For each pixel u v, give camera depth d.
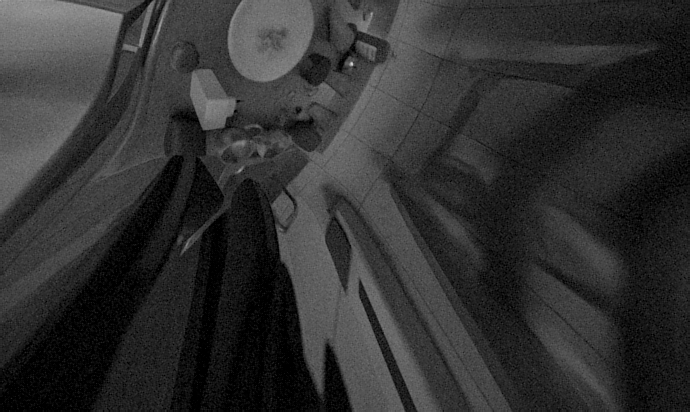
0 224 0.163
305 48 0.378
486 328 0.243
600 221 0.281
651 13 0.310
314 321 0.435
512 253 0.299
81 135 0.171
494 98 0.324
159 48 0.198
